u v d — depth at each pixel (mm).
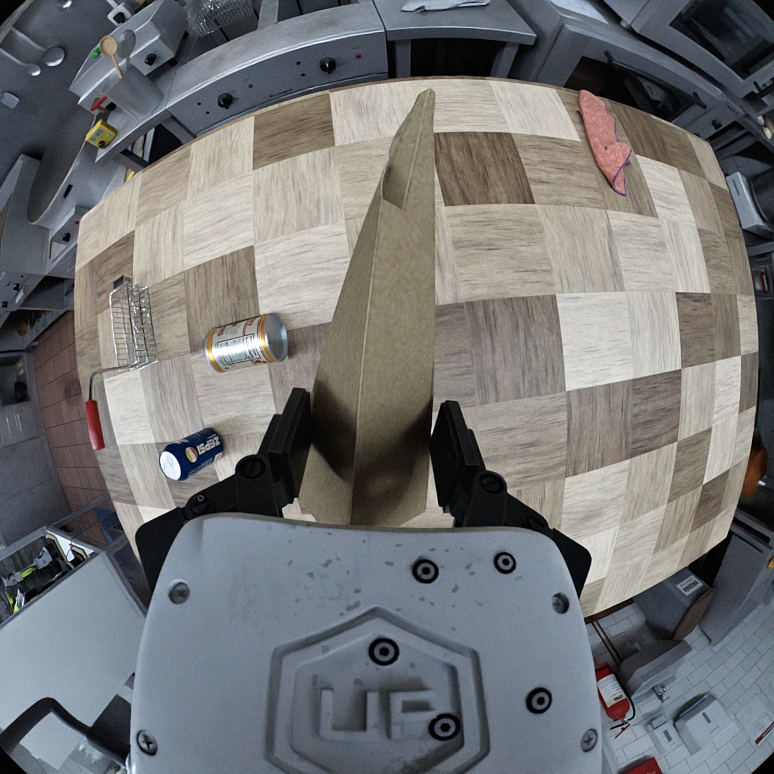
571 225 387
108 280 440
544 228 392
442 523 465
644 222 371
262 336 366
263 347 371
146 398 468
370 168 394
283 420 102
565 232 390
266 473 84
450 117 371
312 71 438
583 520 454
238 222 415
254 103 497
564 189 378
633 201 367
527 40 329
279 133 388
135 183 407
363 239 101
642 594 1219
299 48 351
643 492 441
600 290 399
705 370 398
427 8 302
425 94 80
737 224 329
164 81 357
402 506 147
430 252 106
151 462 487
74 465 1535
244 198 409
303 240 416
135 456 489
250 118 382
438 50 746
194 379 455
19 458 1140
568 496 449
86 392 481
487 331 421
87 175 501
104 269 437
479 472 95
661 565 466
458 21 315
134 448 487
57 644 299
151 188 408
